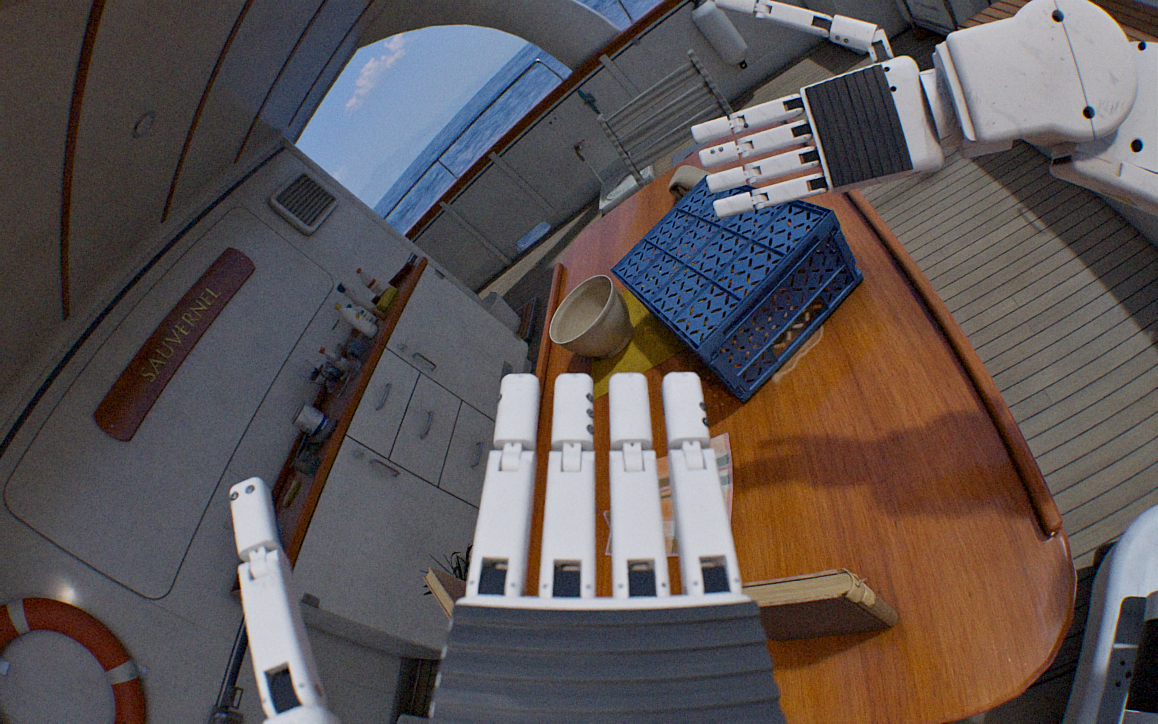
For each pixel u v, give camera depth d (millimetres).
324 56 2219
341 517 1448
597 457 791
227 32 1136
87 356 1288
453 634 93
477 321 2484
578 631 96
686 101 1547
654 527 130
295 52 1809
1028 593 270
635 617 98
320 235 2555
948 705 264
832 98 266
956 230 1282
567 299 976
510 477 145
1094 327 799
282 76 1902
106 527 1128
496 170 3637
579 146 3452
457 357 2251
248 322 1978
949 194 1369
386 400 1823
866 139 261
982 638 279
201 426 1606
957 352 438
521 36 2801
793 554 465
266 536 124
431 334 2183
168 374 1553
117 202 1194
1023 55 156
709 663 86
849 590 255
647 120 1639
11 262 728
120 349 1416
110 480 1209
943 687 278
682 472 144
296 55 1850
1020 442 331
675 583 546
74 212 947
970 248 1211
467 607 100
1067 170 182
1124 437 638
